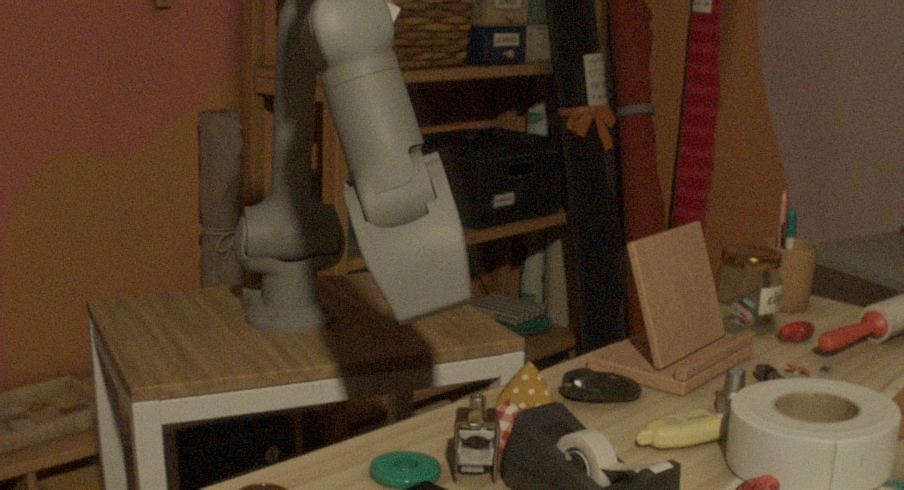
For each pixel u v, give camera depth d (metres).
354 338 1.224
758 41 2.647
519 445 0.872
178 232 2.379
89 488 1.932
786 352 1.234
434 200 0.865
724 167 2.779
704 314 1.201
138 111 2.244
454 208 0.862
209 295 1.363
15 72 2.011
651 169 2.703
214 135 2.224
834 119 2.535
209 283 2.306
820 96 2.552
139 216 2.296
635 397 1.074
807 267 1.373
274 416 2.333
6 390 2.119
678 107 2.848
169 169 2.331
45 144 2.094
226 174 2.243
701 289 1.205
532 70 2.595
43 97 2.070
